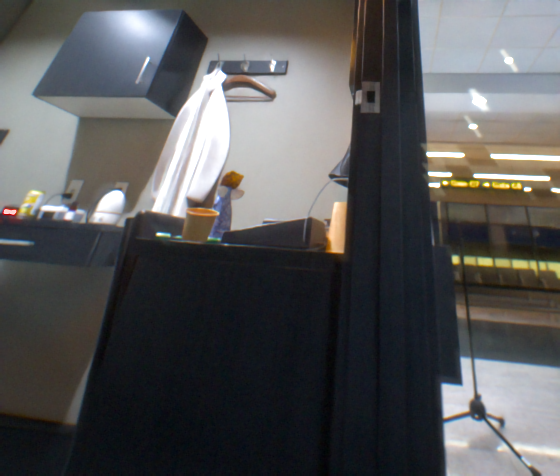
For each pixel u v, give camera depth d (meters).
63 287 1.566
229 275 0.665
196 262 0.684
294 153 1.787
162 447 0.545
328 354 0.584
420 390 0.484
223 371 0.587
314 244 0.777
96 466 0.541
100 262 1.424
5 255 1.412
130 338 0.628
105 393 0.589
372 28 0.845
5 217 1.597
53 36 2.467
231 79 2.046
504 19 3.461
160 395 0.579
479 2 3.266
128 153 1.895
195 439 0.545
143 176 1.813
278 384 0.570
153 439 0.551
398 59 0.775
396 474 0.436
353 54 1.162
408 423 0.467
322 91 1.970
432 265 0.571
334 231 0.851
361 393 0.489
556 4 3.220
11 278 1.612
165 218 0.897
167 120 1.982
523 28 3.568
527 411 2.179
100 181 1.825
